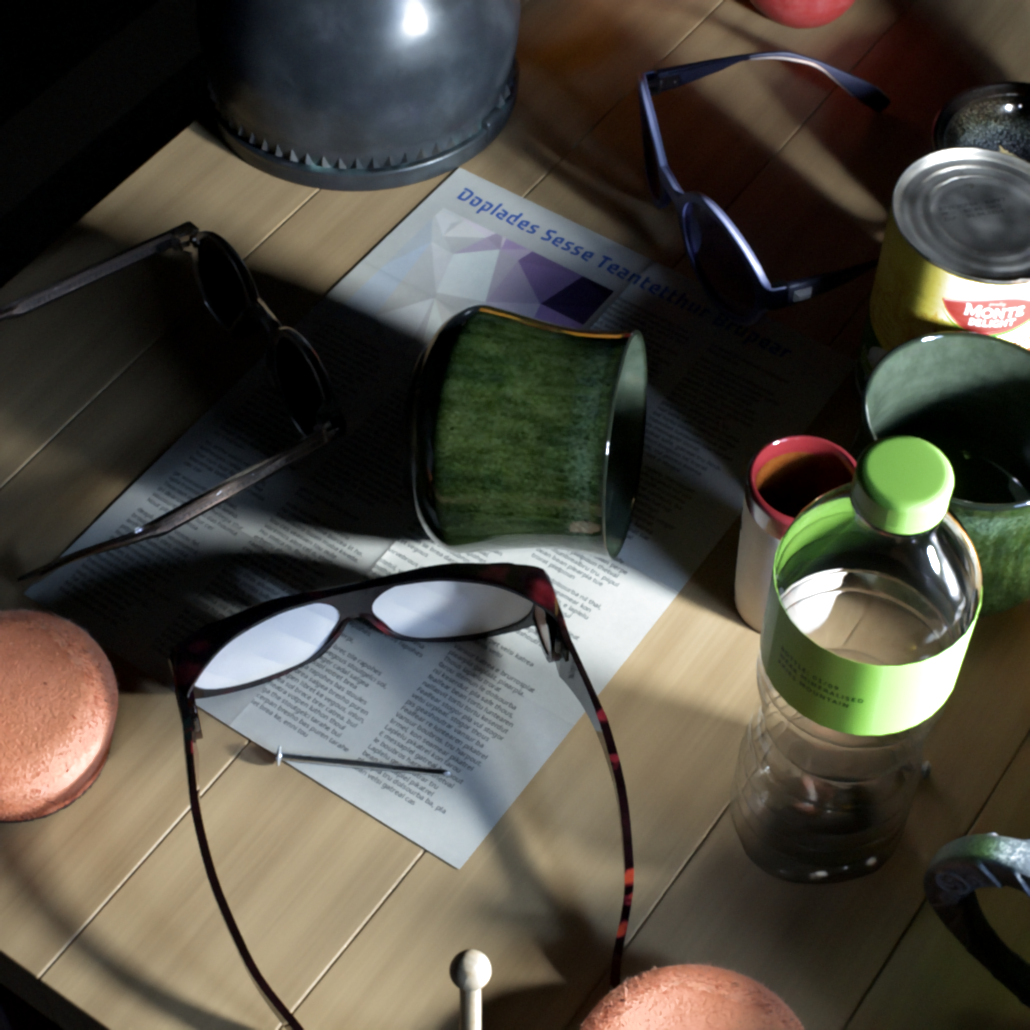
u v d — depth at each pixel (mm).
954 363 801
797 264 927
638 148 972
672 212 946
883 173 966
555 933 722
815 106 994
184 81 2300
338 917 724
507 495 760
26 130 2248
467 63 917
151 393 873
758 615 793
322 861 738
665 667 792
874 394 780
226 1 907
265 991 685
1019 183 819
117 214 940
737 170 964
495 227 936
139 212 941
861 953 718
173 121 2257
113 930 718
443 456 755
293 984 708
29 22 2367
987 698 785
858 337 900
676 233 937
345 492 841
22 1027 1055
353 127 918
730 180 960
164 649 792
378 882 733
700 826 749
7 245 2135
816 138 980
